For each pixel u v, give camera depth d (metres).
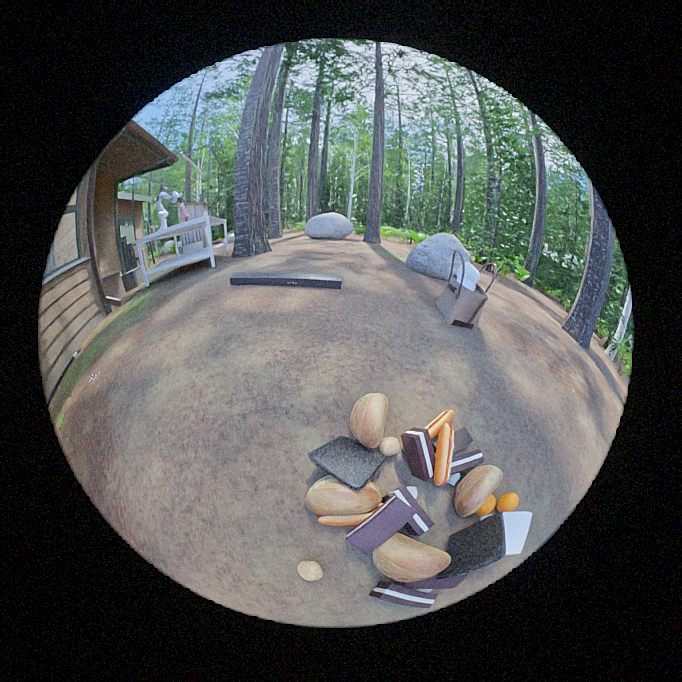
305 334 0.765
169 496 0.168
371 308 1.002
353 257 2.342
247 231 2.360
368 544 0.145
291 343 0.709
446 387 0.529
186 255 2.134
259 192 2.153
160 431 0.307
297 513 0.232
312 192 6.637
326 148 8.423
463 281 0.867
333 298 1.096
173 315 0.885
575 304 0.835
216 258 2.715
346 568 0.123
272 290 1.195
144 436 0.268
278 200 4.945
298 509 0.241
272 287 1.247
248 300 1.053
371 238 4.523
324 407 0.474
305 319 0.871
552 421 0.292
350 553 0.156
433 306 1.092
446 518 0.192
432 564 0.068
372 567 0.121
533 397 0.421
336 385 0.543
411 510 0.180
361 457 0.315
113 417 0.249
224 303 1.019
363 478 0.249
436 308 1.069
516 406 0.411
